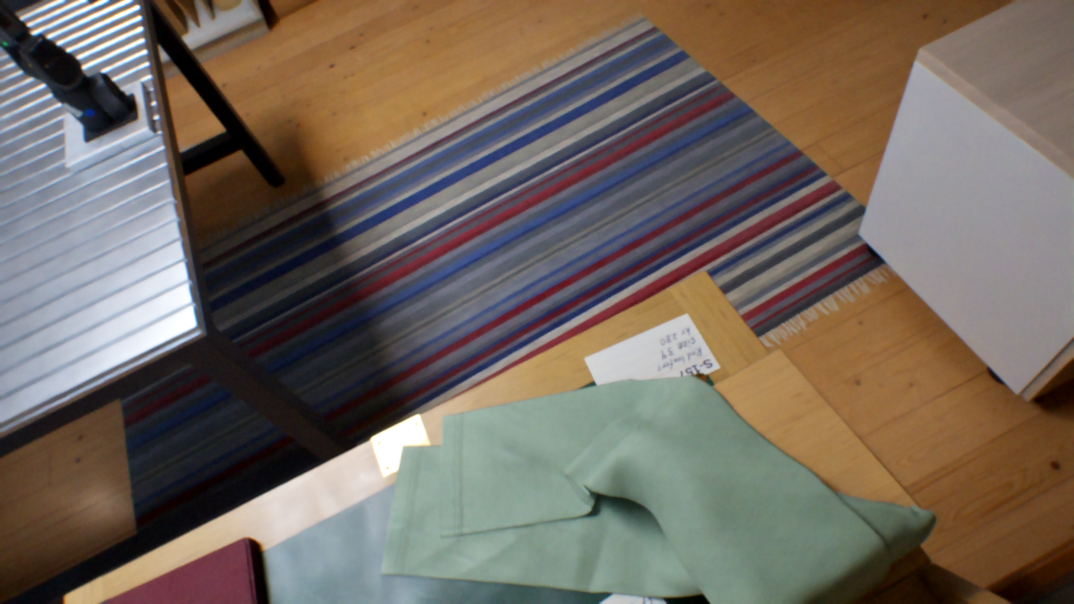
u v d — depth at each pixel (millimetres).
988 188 1125
